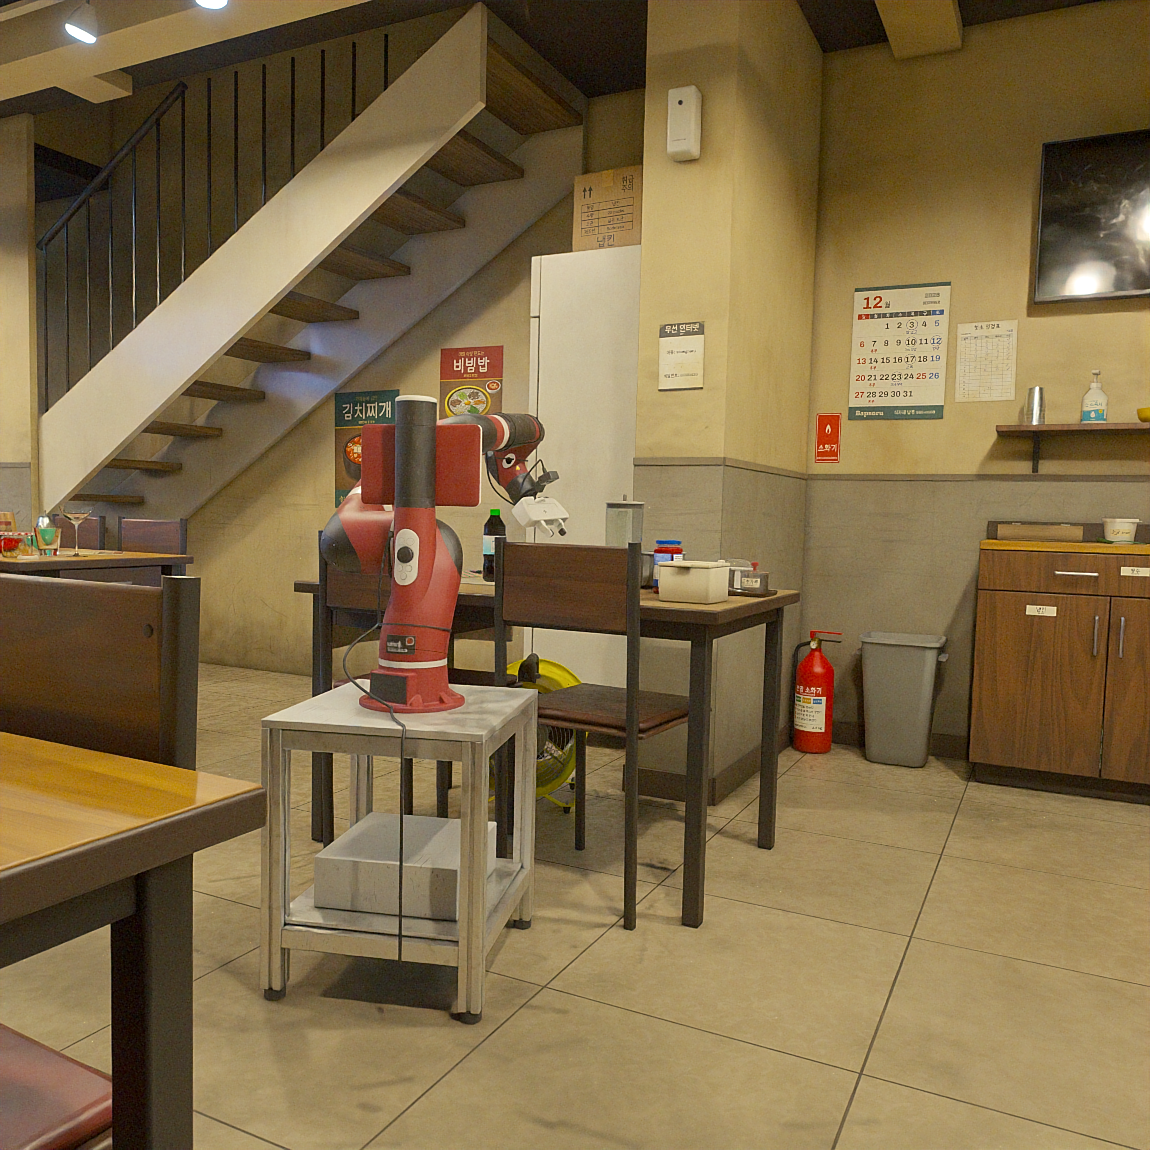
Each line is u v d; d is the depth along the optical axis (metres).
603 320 3.668
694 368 3.033
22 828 0.587
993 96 3.606
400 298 4.805
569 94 4.385
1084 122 3.478
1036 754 3.288
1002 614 3.314
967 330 3.684
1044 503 3.594
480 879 1.711
